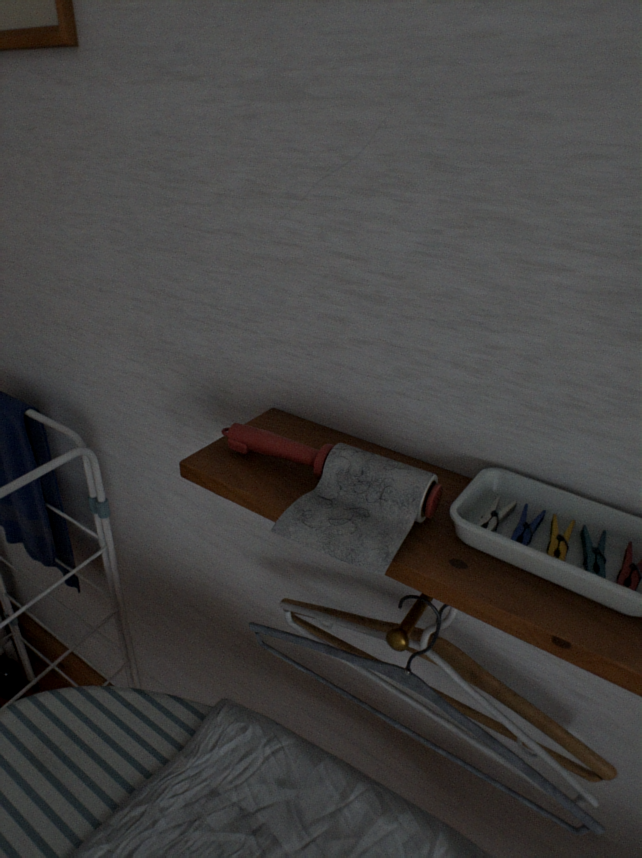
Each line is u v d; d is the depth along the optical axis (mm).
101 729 659
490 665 682
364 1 468
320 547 470
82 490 1129
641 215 417
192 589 1029
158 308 774
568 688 628
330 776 616
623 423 483
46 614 1571
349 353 620
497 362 527
